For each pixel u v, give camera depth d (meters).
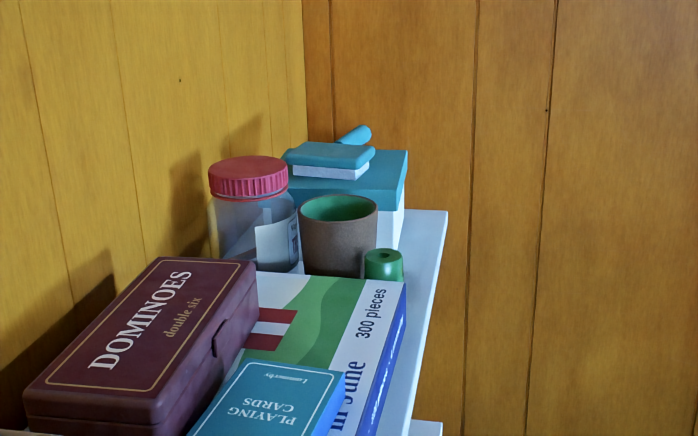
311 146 0.726
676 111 0.933
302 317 0.510
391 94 1.000
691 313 1.027
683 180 0.963
